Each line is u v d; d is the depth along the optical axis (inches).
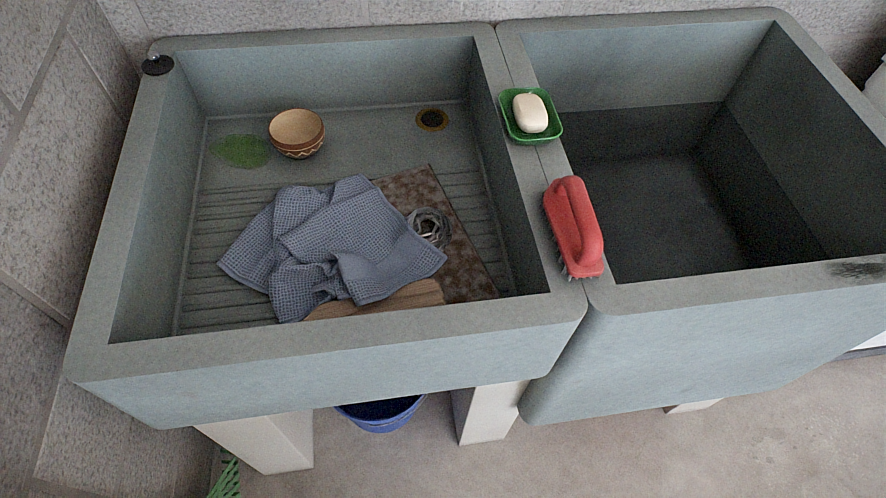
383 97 42.04
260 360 23.56
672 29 40.77
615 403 41.31
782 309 28.55
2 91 24.47
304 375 25.90
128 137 31.03
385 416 56.68
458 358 27.22
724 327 29.62
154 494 34.96
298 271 31.05
